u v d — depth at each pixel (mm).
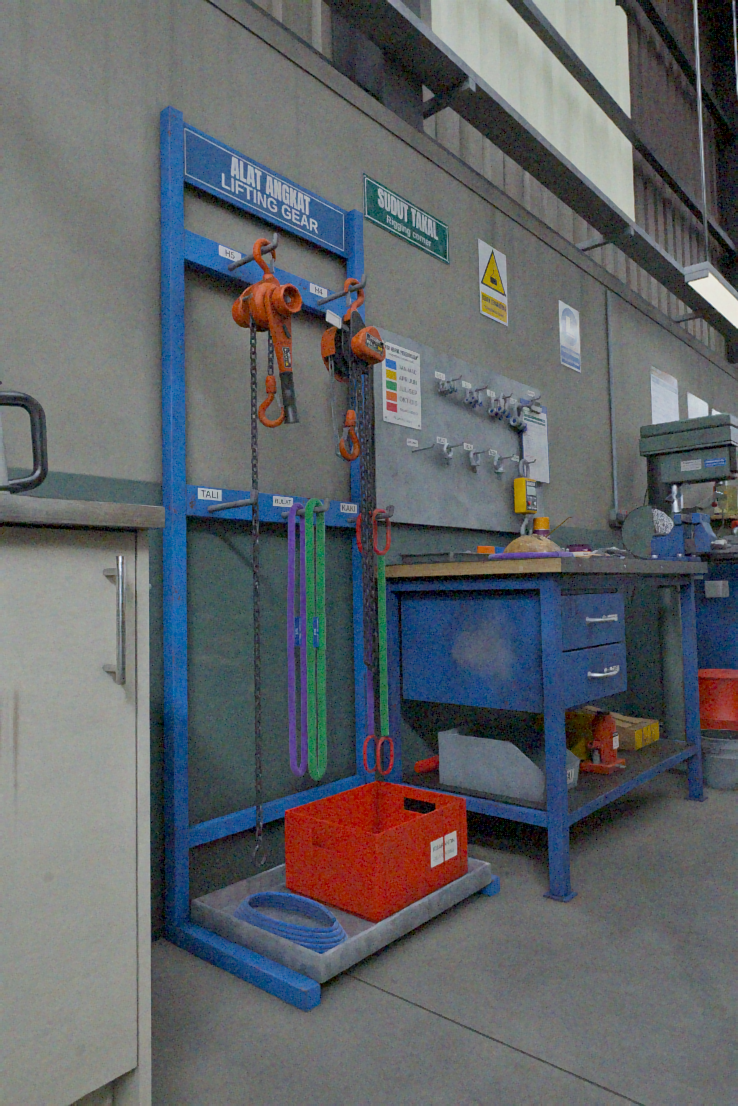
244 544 1930
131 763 1013
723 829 2351
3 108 1510
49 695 932
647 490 3960
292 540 1907
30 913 901
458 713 2630
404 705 2400
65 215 1600
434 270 2656
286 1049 1272
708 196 6292
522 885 1946
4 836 882
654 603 4133
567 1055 1241
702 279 3705
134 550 1033
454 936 1670
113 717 997
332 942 1531
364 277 1999
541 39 3881
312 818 1774
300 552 1939
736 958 1547
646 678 3988
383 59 2501
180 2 1861
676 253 5528
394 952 1603
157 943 1666
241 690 1898
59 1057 919
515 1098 1139
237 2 1999
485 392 2821
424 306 2598
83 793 959
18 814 896
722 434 3640
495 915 1772
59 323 1577
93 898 962
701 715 3306
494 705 2044
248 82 2022
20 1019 886
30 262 1536
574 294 3541
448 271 2724
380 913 1640
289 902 1714
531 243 3233
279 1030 1328
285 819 1835
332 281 2240
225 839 1837
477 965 1541
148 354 1739
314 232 2155
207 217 1892
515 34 3752
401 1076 1196
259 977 1468
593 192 3461
